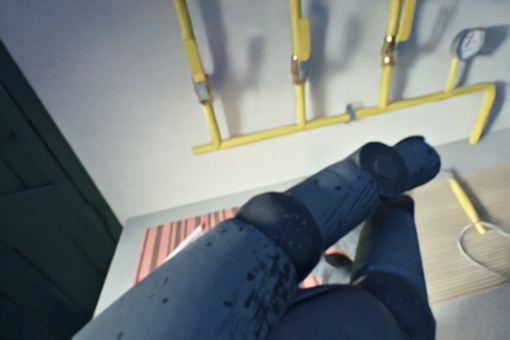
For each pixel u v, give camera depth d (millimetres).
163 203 686
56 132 560
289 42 525
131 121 552
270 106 593
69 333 987
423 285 56
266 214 53
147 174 629
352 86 604
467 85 662
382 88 583
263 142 641
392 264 57
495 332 366
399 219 77
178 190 672
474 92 634
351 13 517
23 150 584
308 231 54
